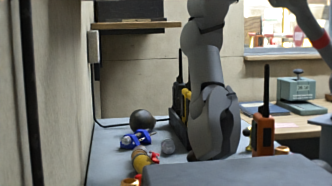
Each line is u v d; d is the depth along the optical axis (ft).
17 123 0.792
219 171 1.548
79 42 2.573
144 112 3.369
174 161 2.732
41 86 1.093
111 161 2.758
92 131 3.743
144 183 1.549
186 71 7.054
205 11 2.520
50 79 1.264
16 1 0.820
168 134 3.444
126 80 6.926
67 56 1.806
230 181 1.442
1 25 0.697
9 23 0.756
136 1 5.269
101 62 6.265
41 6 1.136
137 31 4.586
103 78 6.863
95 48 3.412
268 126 2.357
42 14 1.150
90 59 3.421
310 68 7.388
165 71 7.000
